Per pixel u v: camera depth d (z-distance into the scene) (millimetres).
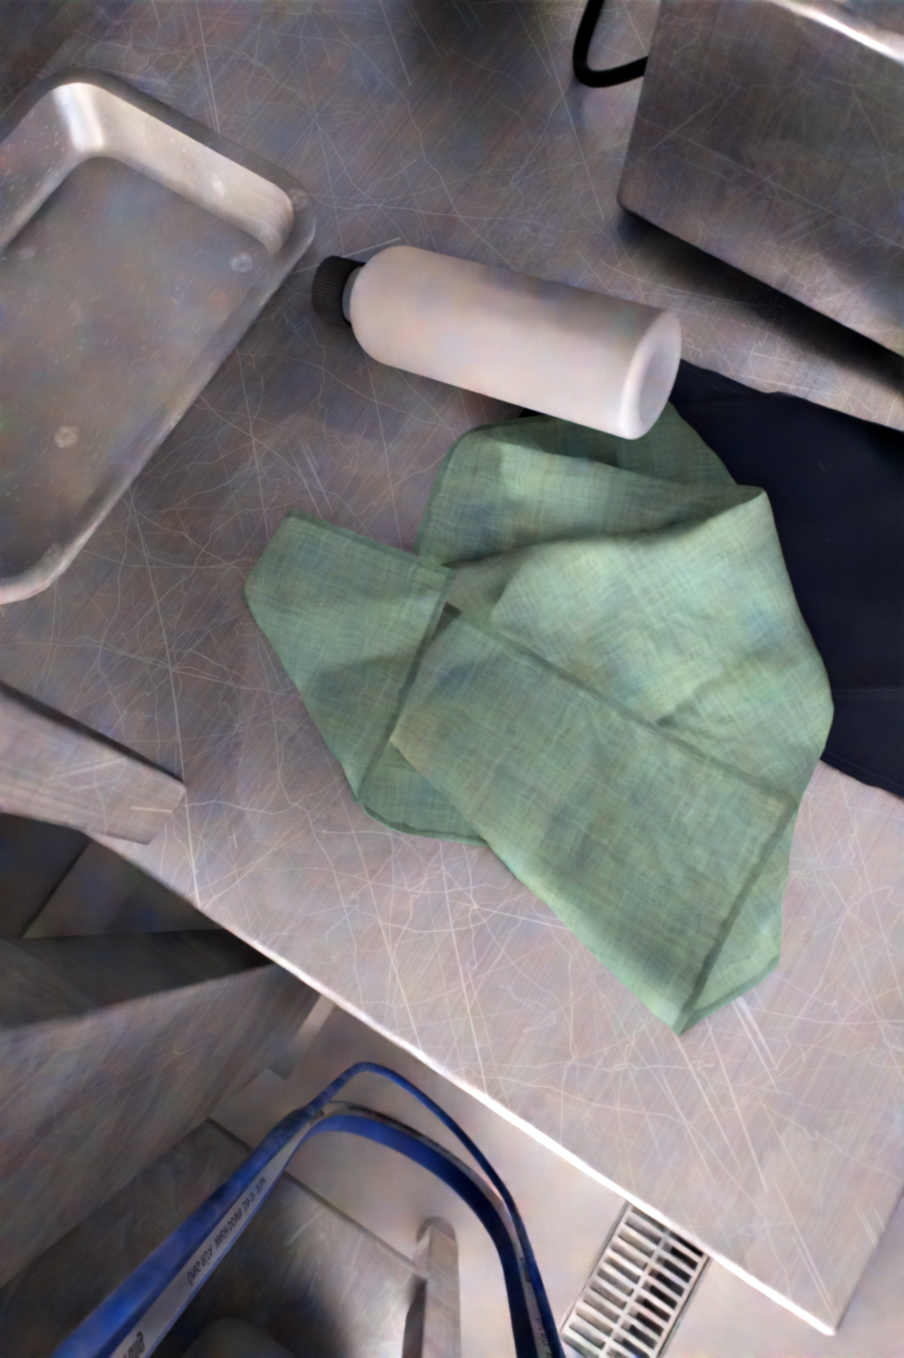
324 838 420
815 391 467
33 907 1171
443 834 418
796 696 405
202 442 462
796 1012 403
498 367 409
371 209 491
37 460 459
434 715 418
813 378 468
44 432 462
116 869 1293
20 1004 312
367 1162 1220
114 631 441
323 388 468
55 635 441
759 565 400
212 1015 575
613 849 413
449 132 501
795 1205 386
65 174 495
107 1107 452
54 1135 391
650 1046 400
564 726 420
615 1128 393
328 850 419
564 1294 1185
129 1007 389
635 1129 393
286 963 409
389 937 410
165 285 480
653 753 421
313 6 519
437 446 461
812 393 467
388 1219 1205
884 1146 391
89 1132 447
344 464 459
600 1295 1187
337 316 456
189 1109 715
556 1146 392
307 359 472
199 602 444
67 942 417
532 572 430
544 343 395
